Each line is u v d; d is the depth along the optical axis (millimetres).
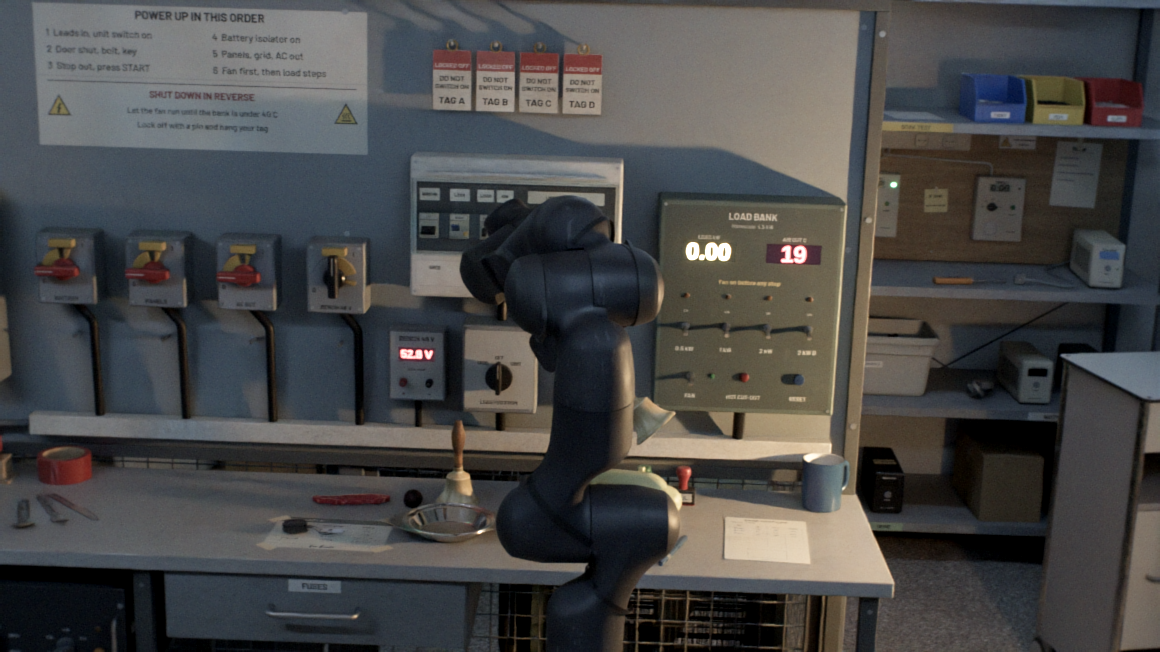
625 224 2995
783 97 2928
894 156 5219
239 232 3022
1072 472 4158
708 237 2905
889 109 5100
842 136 2942
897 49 5194
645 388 3073
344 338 3067
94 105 2970
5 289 3054
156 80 2955
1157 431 3833
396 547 2766
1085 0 4636
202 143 2981
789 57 2909
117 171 3000
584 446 2119
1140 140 5243
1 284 3033
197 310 3062
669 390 2979
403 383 3015
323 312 2985
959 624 4638
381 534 2824
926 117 4857
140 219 3021
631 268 2147
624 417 2122
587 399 2094
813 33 2898
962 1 4648
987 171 5222
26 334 3084
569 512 2159
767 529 2900
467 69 2910
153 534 2794
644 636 3510
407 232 3012
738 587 2683
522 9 2903
